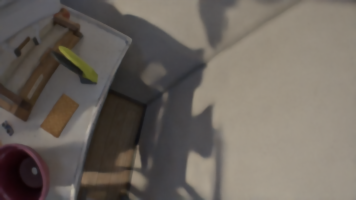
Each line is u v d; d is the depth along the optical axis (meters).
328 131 0.180
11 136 0.177
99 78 0.403
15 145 0.126
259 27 0.462
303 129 0.235
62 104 0.300
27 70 0.206
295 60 0.301
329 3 0.198
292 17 0.330
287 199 0.197
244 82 0.450
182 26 0.538
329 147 0.167
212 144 0.467
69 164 0.267
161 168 0.670
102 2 0.434
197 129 0.568
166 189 0.563
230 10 0.435
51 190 0.207
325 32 0.219
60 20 0.273
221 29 0.522
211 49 0.632
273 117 0.317
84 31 0.406
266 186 0.254
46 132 0.252
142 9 0.474
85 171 0.806
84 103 0.349
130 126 1.181
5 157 0.118
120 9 0.472
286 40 0.341
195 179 0.457
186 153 0.562
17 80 0.183
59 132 0.274
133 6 0.461
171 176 0.576
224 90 0.522
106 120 1.058
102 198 0.798
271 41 0.395
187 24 0.526
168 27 0.550
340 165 0.131
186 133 0.619
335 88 0.185
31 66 0.215
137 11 0.483
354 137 0.122
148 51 0.692
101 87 0.399
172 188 0.534
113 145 1.025
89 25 0.426
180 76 0.856
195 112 0.626
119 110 1.164
